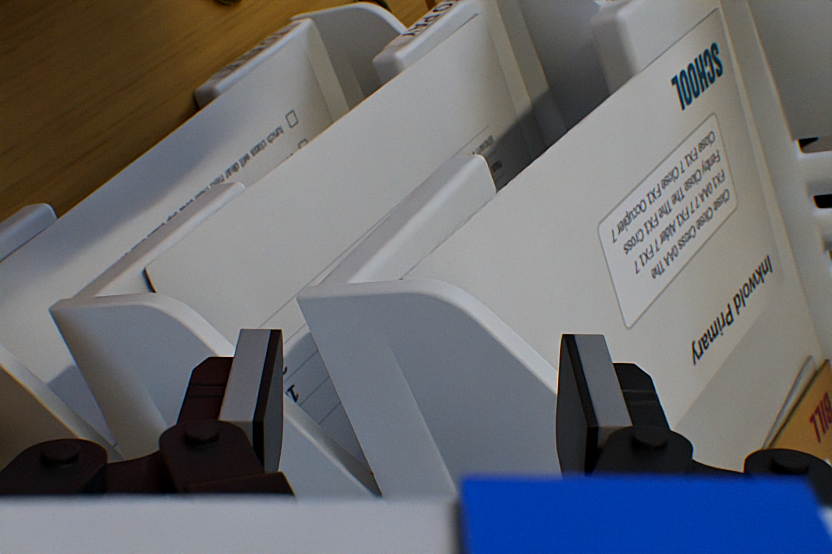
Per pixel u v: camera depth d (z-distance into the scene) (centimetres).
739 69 56.1
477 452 36.8
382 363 36.7
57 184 54.9
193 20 61.1
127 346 41.6
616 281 47.3
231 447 20.8
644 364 48.5
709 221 53.0
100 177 56.6
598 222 46.6
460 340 35.0
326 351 37.5
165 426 42.7
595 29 49.5
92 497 20.1
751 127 56.7
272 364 23.6
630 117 48.6
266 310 47.5
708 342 52.4
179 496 19.6
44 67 54.8
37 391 45.4
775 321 57.5
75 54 56.0
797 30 54.2
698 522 6.9
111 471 21.2
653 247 49.4
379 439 38.3
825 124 55.6
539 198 43.8
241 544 6.8
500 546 6.6
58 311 42.3
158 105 59.2
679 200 51.2
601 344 24.7
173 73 60.0
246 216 47.0
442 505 7.2
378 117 52.8
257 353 24.0
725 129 54.4
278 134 62.4
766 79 55.8
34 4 54.6
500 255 41.9
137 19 58.6
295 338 48.5
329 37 65.2
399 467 38.5
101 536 6.9
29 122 54.1
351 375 37.5
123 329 41.3
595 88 59.7
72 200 55.4
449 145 56.3
